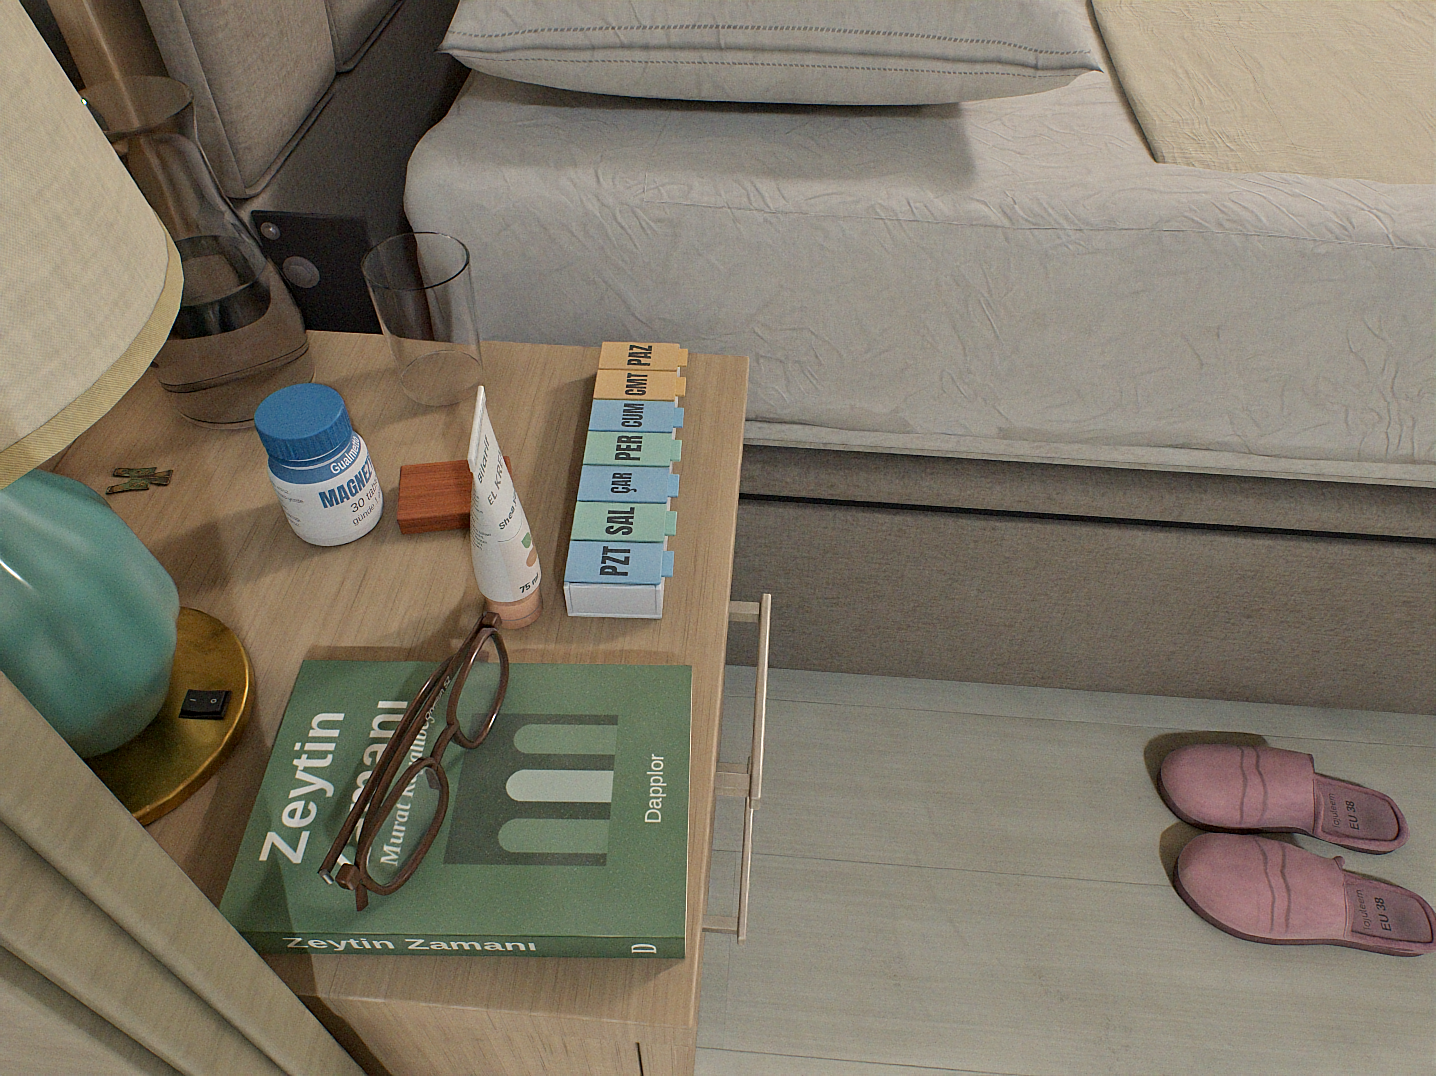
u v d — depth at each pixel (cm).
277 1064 37.2
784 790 109.6
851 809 108.2
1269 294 73.4
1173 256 72.5
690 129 80.1
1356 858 105.3
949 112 83.3
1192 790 105.6
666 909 41.8
